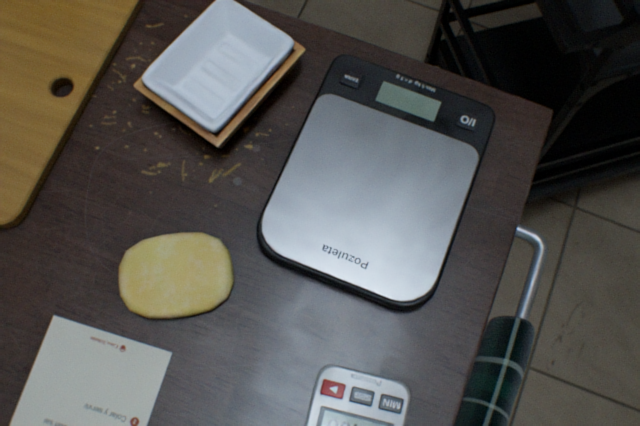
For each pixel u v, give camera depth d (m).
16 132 0.605
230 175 0.611
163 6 0.673
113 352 0.554
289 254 0.566
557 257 1.551
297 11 1.771
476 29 1.763
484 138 0.612
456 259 0.588
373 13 1.773
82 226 0.591
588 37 0.838
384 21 1.765
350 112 0.613
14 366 0.548
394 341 0.562
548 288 1.525
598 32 0.841
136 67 0.648
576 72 1.510
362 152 0.599
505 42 1.533
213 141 0.581
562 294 1.521
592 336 1.489
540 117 0.638
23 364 0.549
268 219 0.576
